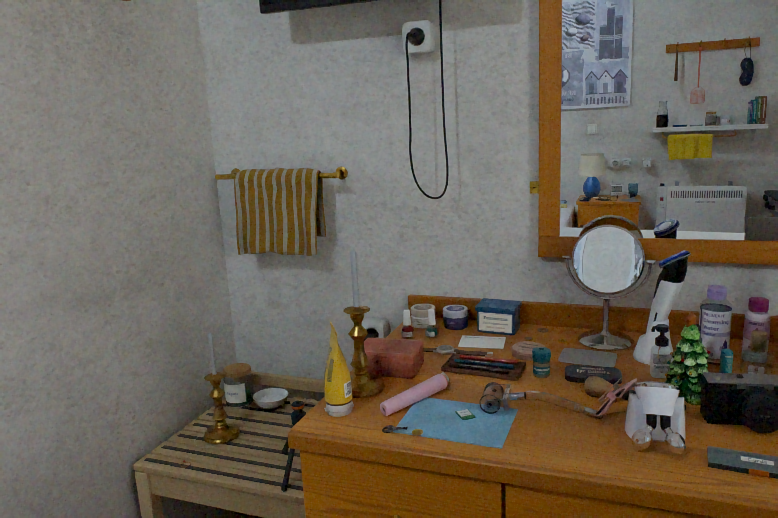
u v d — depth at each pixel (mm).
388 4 1465
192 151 1647
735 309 1347
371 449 991
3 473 1172
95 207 1354
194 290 1673
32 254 1215
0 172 1147
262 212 1620
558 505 910
